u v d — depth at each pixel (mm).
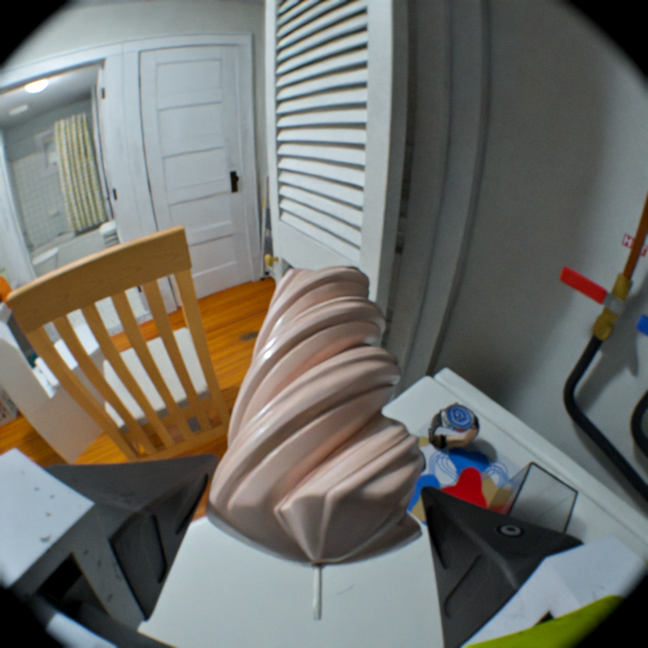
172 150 1624
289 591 207
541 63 203
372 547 67
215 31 1237
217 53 1365
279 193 598
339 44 288
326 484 60
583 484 257
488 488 286
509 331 442
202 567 219
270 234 2445
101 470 51
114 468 55
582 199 261
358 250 445
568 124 226
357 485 57
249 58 1496
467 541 51
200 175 1861
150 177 1630
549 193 301
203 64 1374
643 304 225
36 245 3015
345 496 56
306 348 109
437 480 305
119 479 50
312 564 65
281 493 66
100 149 2687
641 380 244
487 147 347
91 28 737
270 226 2238
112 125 1247
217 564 225
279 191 600
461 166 365
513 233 376
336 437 78
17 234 1141
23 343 1440
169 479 61
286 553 64
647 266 206
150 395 929
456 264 446
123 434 848
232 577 215
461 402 403
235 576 216
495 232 402
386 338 622
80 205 2824
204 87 1491
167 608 171
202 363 861
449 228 430
